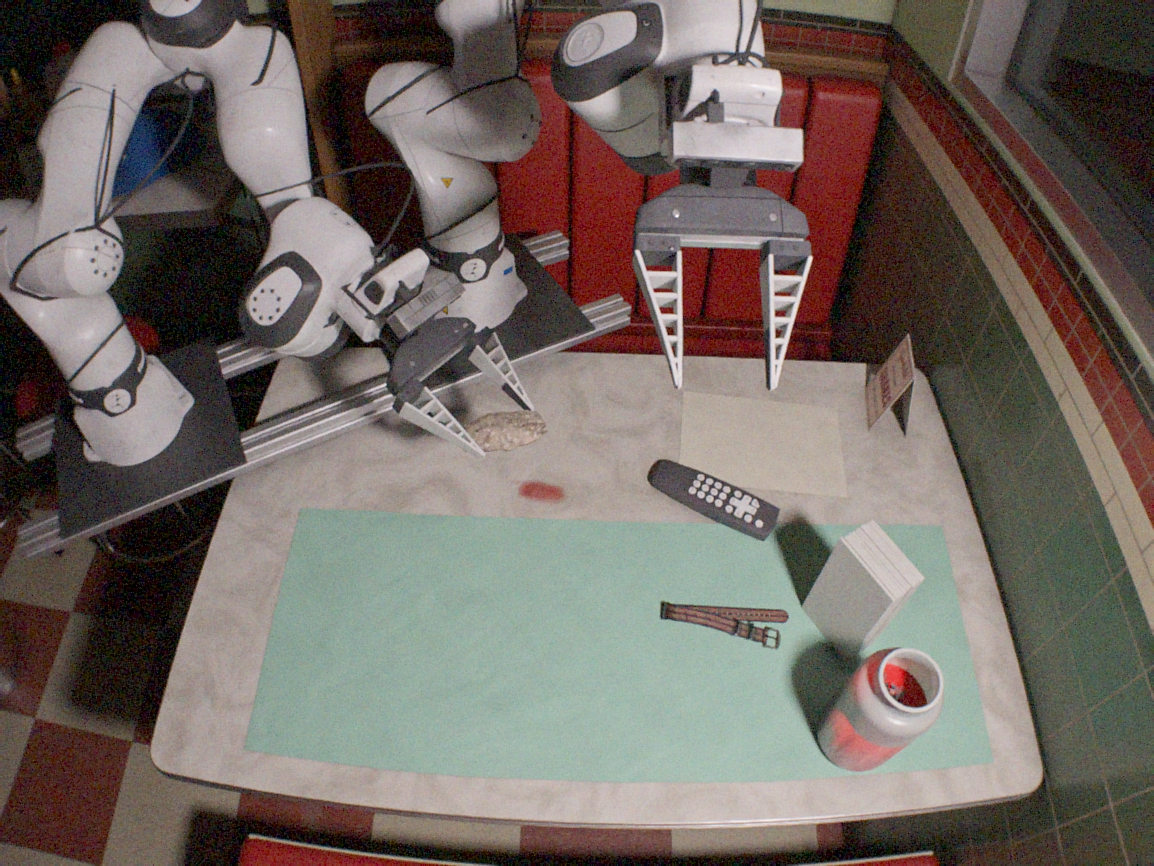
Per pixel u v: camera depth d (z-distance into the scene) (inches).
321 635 33.01
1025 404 33.49
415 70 34.54
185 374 41.62
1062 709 27.97
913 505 38.37
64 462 36.95
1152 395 23.81
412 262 29.70
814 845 52.44
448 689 31.55
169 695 30.45
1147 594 23.38
